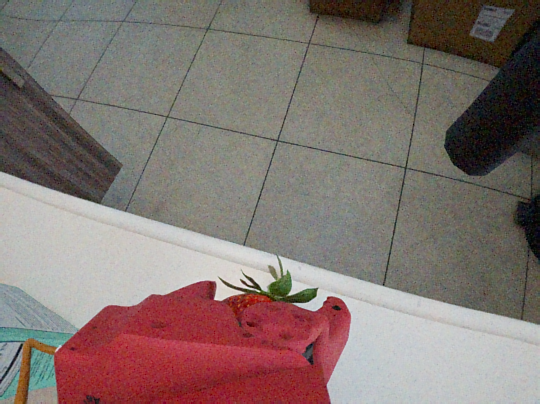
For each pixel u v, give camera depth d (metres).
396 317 0.226
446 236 1.094
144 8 1.638
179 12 1.591
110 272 0.261
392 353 0.219
